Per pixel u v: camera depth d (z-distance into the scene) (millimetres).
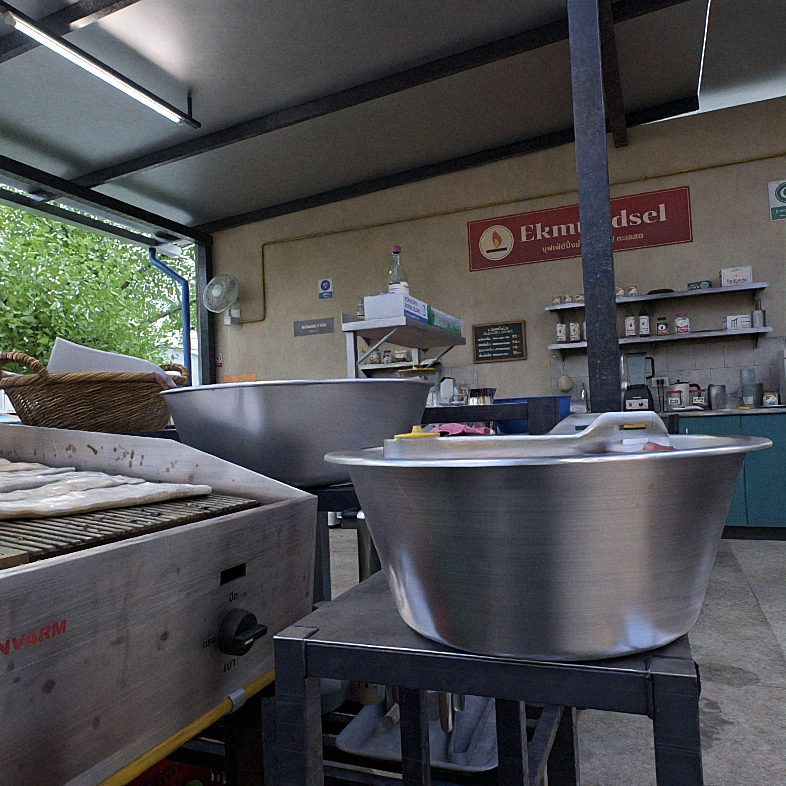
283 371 6431
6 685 402
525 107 4875
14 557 487
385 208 6037
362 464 399
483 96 4654
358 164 5619
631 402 4777
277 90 4322
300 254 6385
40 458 937
